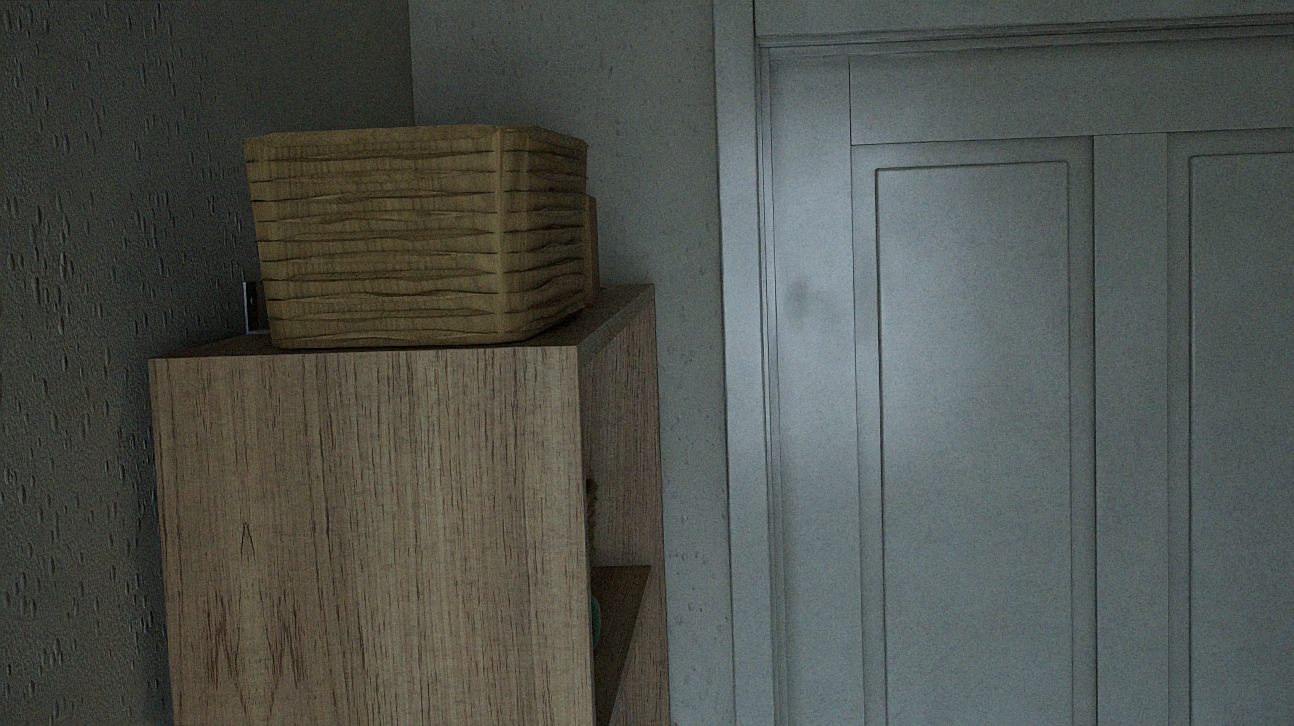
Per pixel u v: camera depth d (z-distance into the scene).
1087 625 1.925
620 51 1.800
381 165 0.942
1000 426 1.901
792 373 1.908
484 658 0.957
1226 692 1.915
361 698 0.966
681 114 1.802
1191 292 1.868
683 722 1.880
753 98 1.779
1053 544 1.911
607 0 1.795
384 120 1.672
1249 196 1.850
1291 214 1.848
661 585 1.744
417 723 0.965
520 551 0.948
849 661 1.941
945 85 1.857
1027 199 1.869
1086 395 1.895
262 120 1.247
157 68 1.026
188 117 1.081
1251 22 1.758
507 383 0.938
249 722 0.973
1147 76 1.839
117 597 0.936
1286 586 1.896
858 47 1.826
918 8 1.755
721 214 1.796
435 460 0.946
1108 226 1.861
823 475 1.918
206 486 0.959
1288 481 1.882
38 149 0.849
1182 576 1.910
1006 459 1.904
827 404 1.909
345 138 0.937
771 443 1.884
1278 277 1.857
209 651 0.970
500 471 0.944
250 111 1.217
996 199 1.872
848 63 1.863
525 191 0.952
